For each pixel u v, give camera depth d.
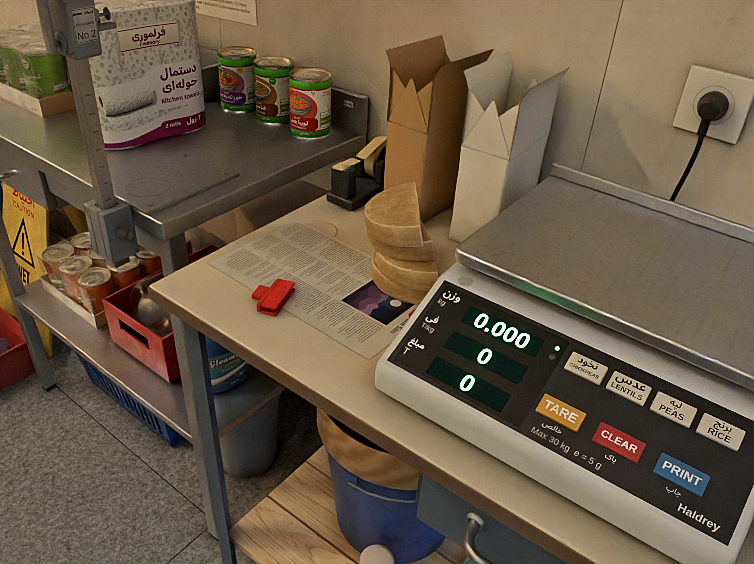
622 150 0.900
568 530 0.546
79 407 1.625
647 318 0.595
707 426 0.537
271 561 1.120
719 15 0.751
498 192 0.856
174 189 0.932
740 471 0.513
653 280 0.650
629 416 0.560
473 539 0.628
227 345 0.745
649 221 0.757
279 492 1.242
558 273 0.650
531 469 0.572
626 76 0.852
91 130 0.812
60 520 1.352
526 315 0.641
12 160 1.122
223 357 1.213
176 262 0.926
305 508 1.215
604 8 0.830
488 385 0.606
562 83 0.912
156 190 0.926
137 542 1.323
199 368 0.890
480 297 0.664
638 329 0.584
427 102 0.864
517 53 0.934
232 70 1.167
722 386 0.565
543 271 0.652
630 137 0.885
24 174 1.114
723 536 0.489
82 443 1.530
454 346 0.637
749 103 0.765
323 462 1.309
